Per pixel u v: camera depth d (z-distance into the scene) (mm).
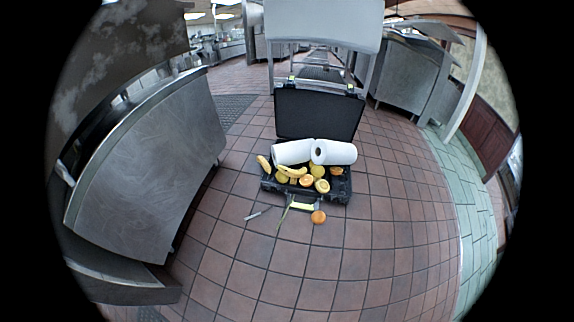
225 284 409
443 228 421
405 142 988
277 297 382
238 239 558
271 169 769
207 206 663
